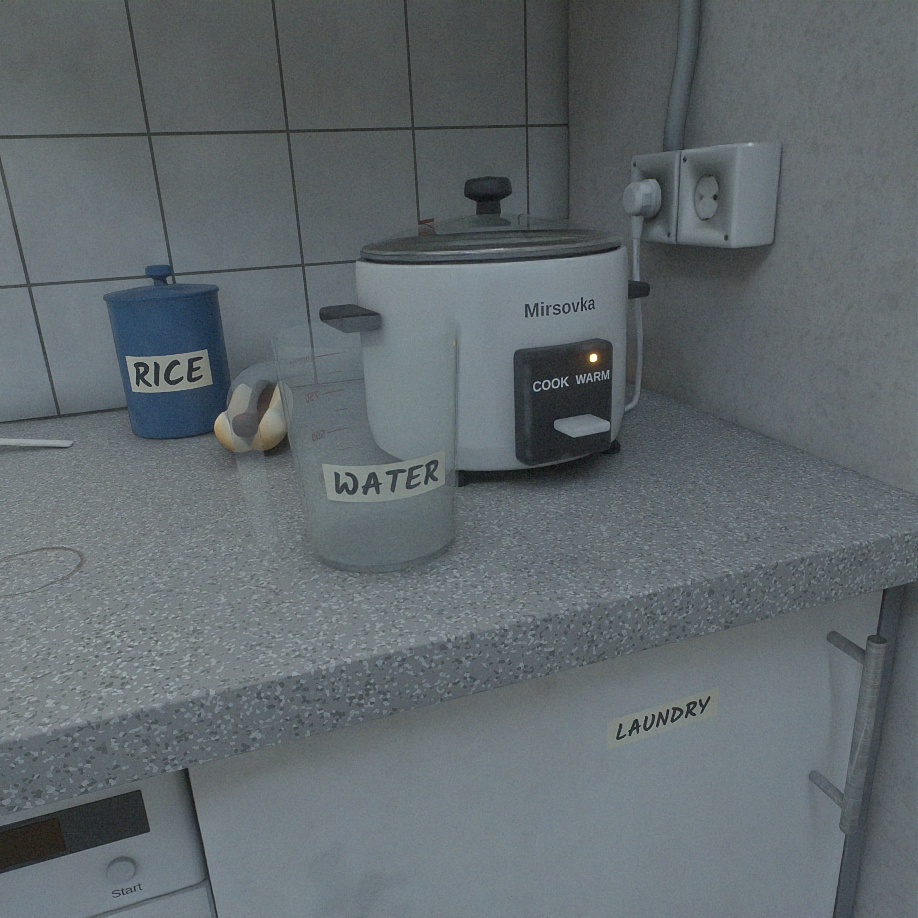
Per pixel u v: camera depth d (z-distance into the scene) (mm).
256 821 444
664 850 571
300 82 856
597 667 495
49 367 860
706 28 702
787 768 589
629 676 506
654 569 462
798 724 578
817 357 633
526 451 574
